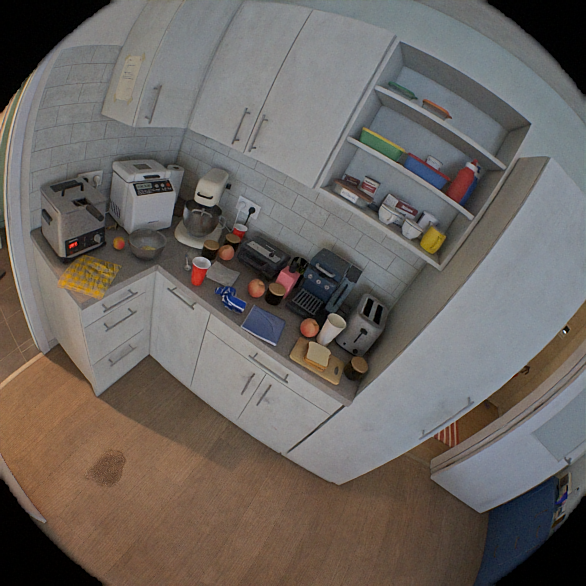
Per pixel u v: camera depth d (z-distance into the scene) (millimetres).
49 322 1228
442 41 761
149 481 1133
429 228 1018
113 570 578
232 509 1216
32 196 787
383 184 1191
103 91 796
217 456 1436
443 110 751
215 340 1245
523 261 610
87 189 901
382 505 1543
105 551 664
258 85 903
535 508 1147
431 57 655
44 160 747
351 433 1168
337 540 1252
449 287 815
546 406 1191
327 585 972
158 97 835
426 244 1022
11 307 1302
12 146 516
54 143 745
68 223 785
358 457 1235
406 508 1567
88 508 817
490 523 1524
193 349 1354
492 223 713
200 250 1350
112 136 1031
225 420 1646
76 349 1105
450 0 486
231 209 1588
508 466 1417
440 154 1024
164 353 1508
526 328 674
